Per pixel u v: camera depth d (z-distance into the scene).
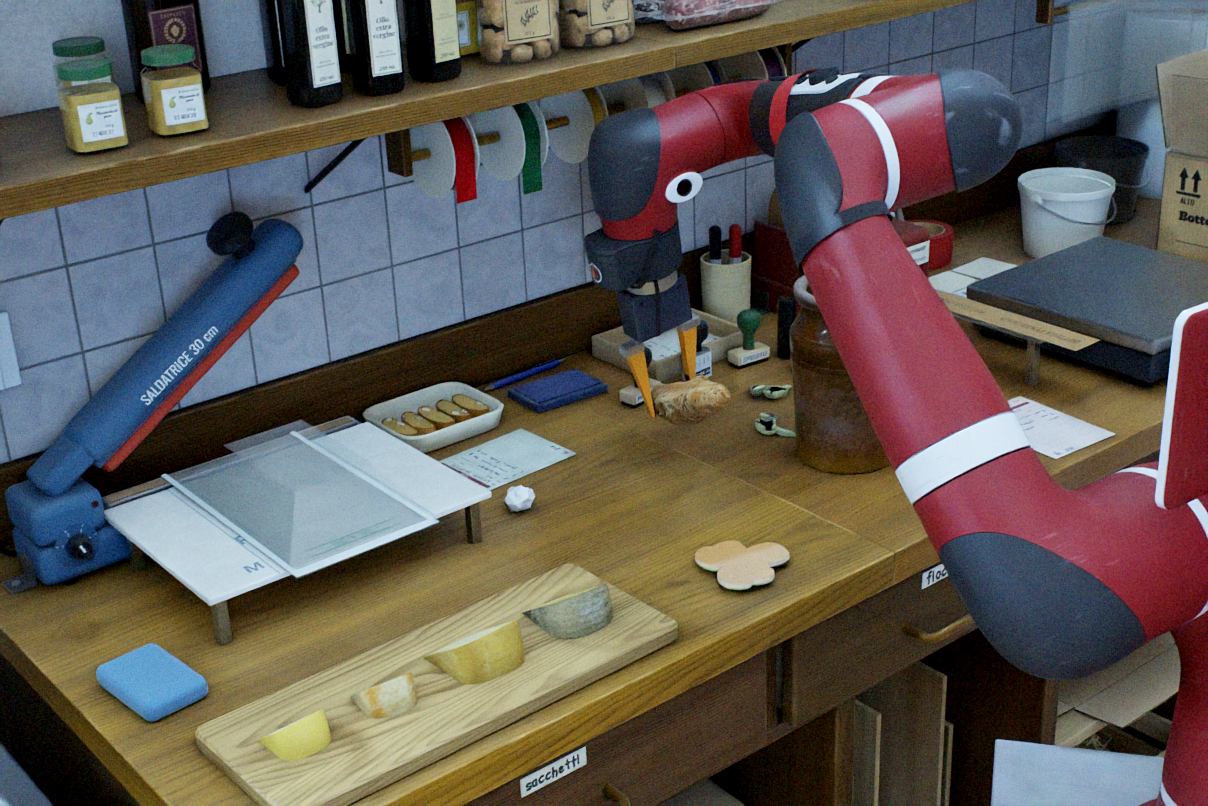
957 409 1.288
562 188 2.159
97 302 1.792
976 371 1.307
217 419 1.920
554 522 1.800
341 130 1.625
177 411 1.896
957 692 2.181
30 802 1.395
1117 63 2.865
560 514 1.817
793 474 1.884
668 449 1.959
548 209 2.154
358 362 2.023
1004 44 2.652
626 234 1.766
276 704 1.466
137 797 1.435
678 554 1.724
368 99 1.680
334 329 1.998
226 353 1.913
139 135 1.580
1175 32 2.666
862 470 1.876
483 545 1.759
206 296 1.747
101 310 1.798
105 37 1.723
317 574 1.715
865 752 1.994
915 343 1.303
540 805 1.493
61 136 1.589
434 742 1.404
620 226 1.762
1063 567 1.252
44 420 1.794
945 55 2.568
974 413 1.288
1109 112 2.894
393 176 1.987
